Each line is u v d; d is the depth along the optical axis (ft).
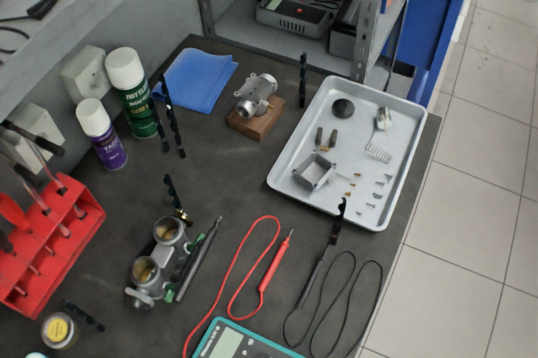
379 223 2.527
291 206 2.623
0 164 2.221
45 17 1.454
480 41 7.872
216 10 3.848
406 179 2.705
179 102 3.101
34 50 1.313
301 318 2.236
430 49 5.114
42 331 2.095
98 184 2.745
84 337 2.178
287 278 2.367
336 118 2.996
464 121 6.737
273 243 2.489
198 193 2.691
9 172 2.305
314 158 2.735
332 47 3.490
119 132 2.987
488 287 5.174
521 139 6.506
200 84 3.196
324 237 2.501
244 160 2.822
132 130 2.905
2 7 1.523
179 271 2.221
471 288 5.185
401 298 5.172
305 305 2.276
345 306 2.265
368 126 2.949
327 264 2.406
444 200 5.935
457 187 6.047
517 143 6.462
